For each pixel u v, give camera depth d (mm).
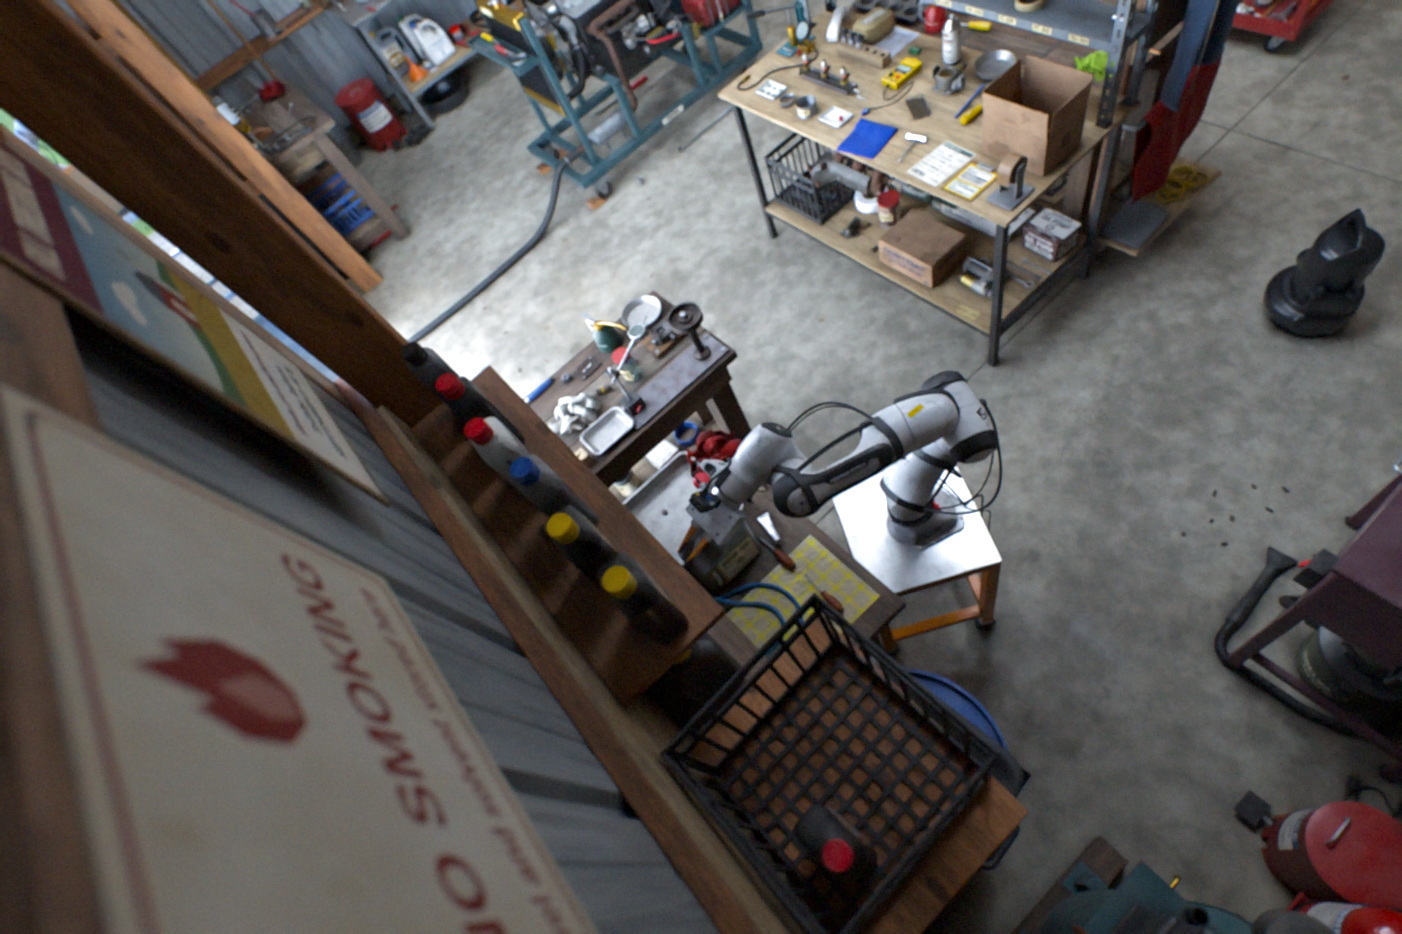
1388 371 2678
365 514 1019
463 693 799
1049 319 3180
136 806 290
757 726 1287
